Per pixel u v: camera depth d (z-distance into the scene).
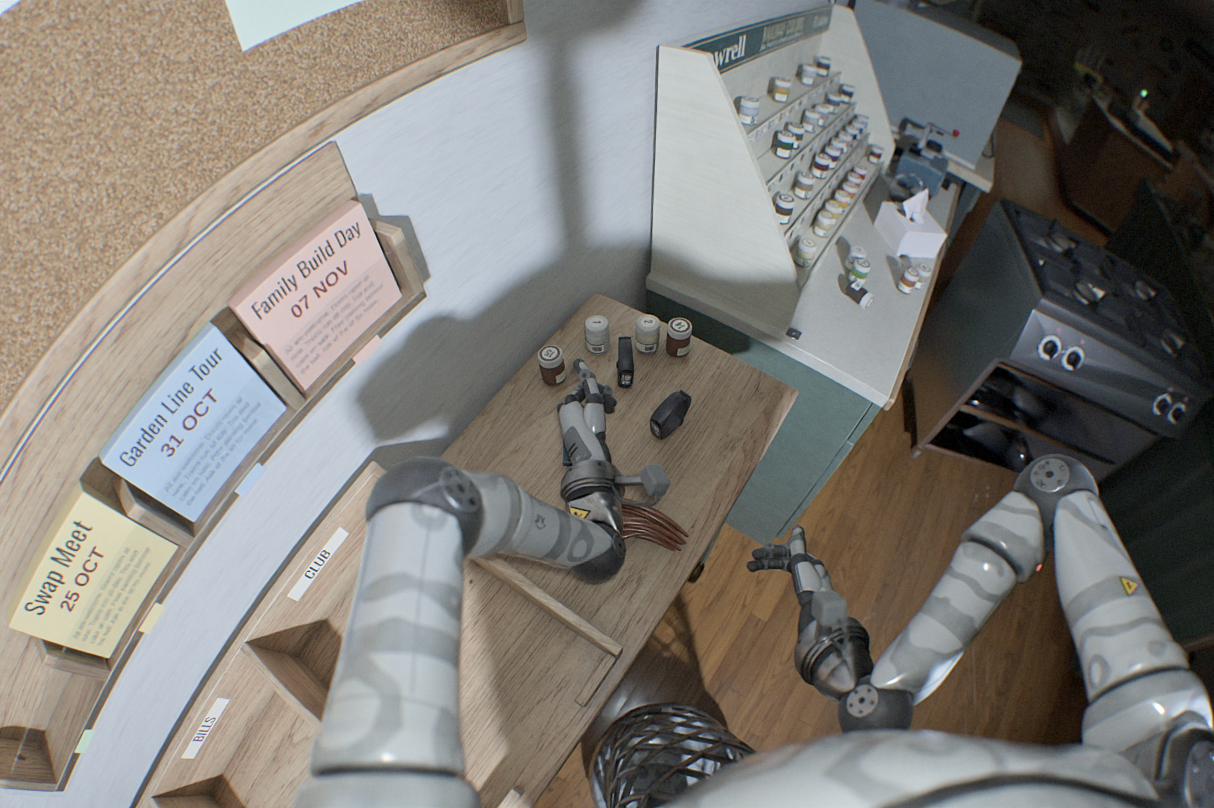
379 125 0.314
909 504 1.587
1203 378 0.792
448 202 0.435
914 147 1.039
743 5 0.597
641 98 0.576
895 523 1.558
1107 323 0.846
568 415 0.516
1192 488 0.954
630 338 0.656
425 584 0.226
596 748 1.169
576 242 0.671
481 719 0.507
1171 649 0.158
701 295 0.876
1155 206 1.400
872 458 1.664
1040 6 3.244
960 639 0.288
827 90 0.922
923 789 0.119
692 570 0.581
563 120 0.490
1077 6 2.900
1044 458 0.287
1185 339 0.887
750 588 1.478
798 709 1.321
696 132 0.602
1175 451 1.082
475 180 0.446
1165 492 1.116
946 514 1.569
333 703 0.176
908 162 1.044
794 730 1.296
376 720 0.167
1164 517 1.081
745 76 0.716
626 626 0.551
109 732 0.308
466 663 0.533
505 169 0.470
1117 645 0.185
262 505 0.425
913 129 1.121
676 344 0.681
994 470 1.643
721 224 0.723
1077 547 0.237
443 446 0.668
